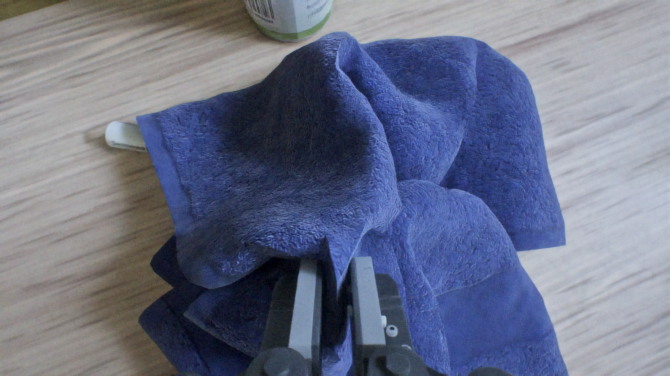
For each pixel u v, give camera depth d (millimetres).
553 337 170
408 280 140
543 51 230
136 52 222
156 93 216
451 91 182
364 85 166
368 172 124
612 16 237
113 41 223
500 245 167
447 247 162
